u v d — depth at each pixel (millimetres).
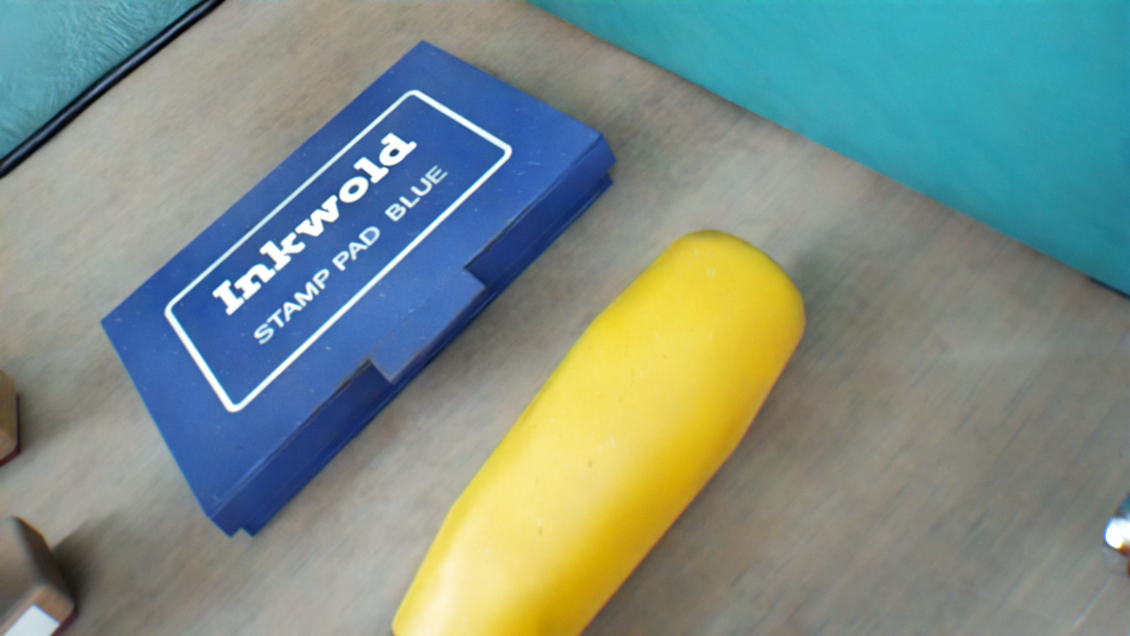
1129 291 165
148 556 228
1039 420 165
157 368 247
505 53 304
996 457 164
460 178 247
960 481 164
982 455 165
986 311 182
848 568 162
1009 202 175
